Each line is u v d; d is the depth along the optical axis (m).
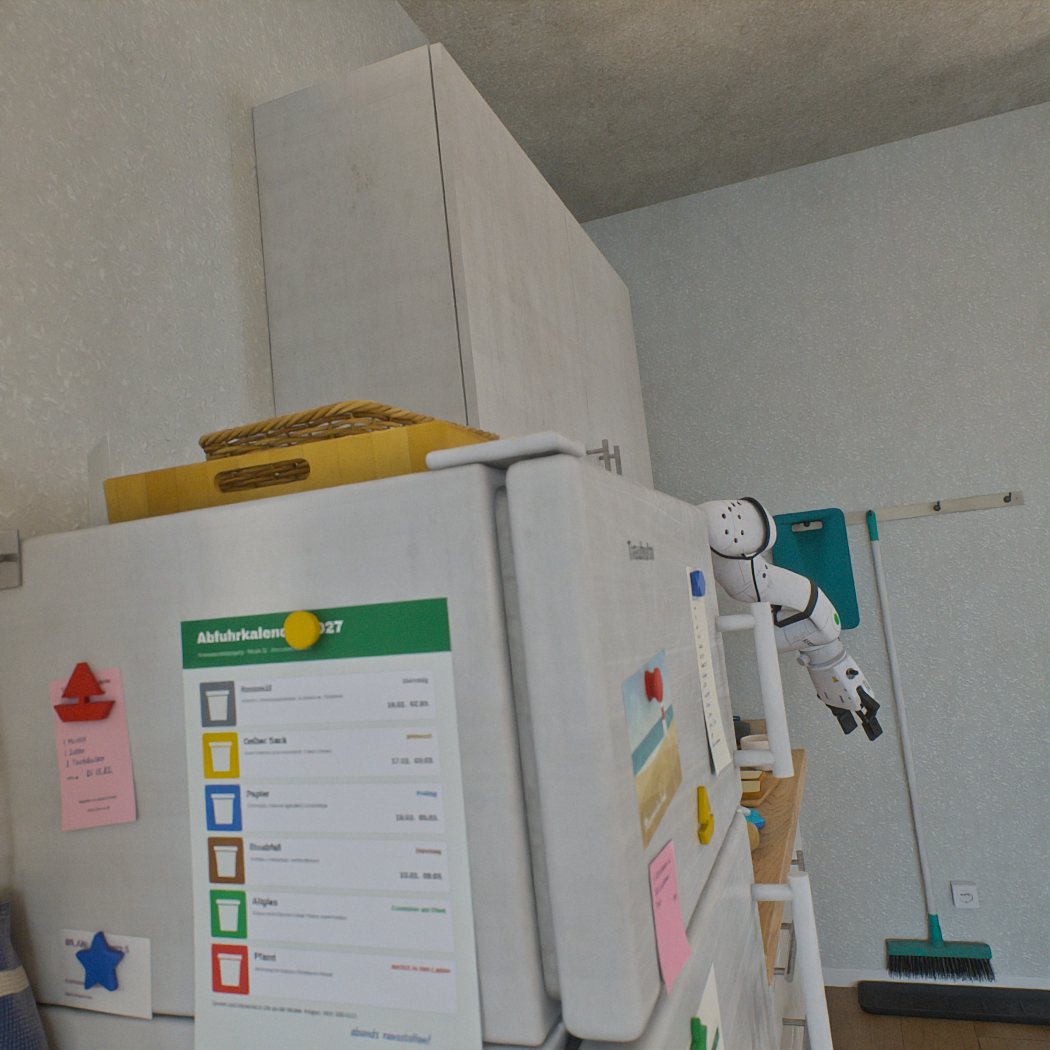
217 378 1.191
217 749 0.593
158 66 1.168
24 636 0.665
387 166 1.263
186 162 1.194
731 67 2.377
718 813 0.811
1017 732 2.649
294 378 1.296
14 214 0.916
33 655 0.660
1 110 0.919
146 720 0.617
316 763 0.564
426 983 0.524
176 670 0.611
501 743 0.520
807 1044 1.258
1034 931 2.597
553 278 1.646
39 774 0.650
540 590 0.518
